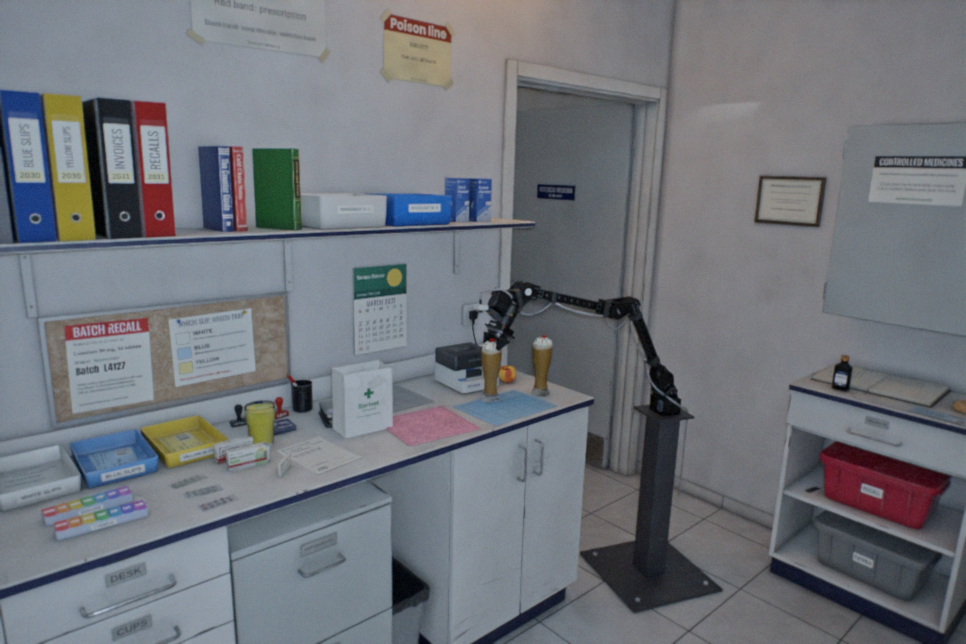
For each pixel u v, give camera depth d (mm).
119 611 1414
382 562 1903
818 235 2898
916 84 2545
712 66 3165
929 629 2420
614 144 3486
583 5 2834
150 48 1762
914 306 2390
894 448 2384
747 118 3070
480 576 2194
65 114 1455
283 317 2157
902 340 2700
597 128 3556
